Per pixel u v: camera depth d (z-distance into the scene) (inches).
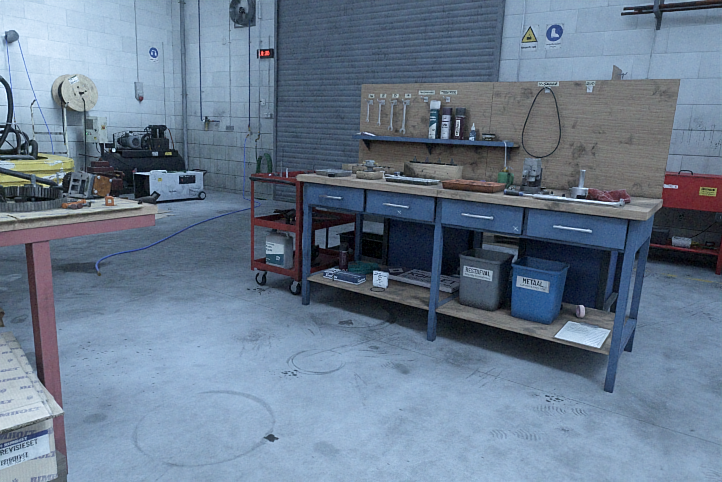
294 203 328.22
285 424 82.82
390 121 142.62
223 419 83.49
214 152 369.28
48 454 58.39
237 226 245.08
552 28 230.83
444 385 97.96
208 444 76.79
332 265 154.72
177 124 387.99
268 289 151.55
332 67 298.69
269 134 336.78
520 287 111.24
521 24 235.99
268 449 76.20
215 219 260.69
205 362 103.26
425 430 82.81
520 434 82.82
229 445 76.76
